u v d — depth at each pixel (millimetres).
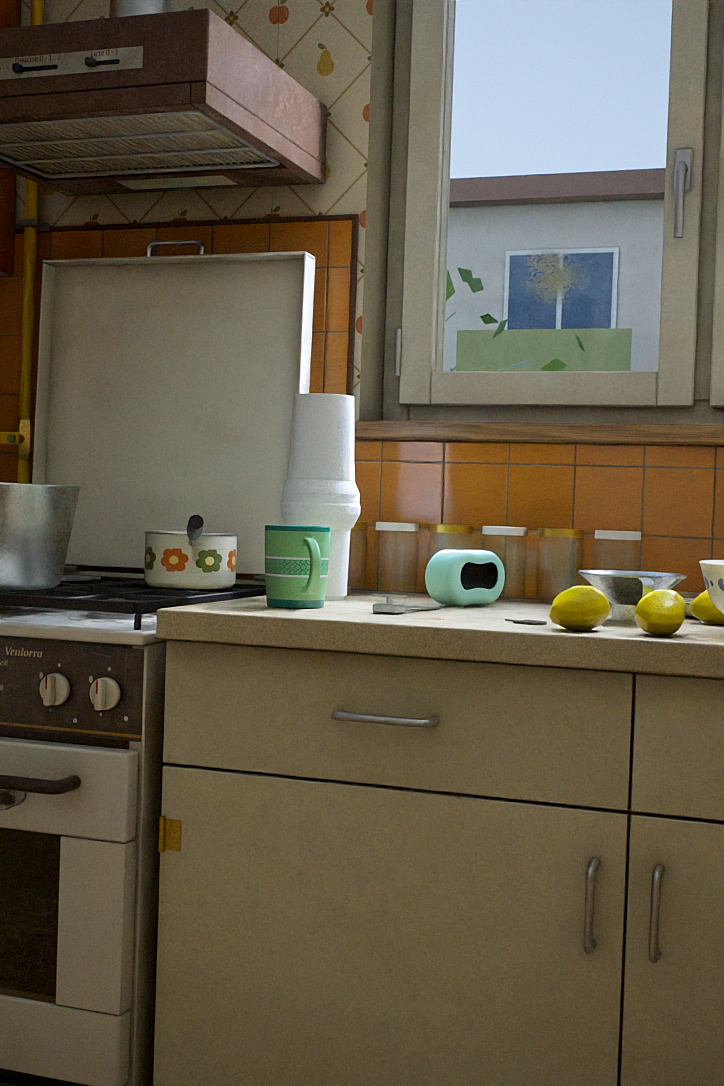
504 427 2149
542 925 1573
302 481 1946
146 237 2377
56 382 2383
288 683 1675
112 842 1714
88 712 1761
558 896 1567
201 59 1832
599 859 1551
